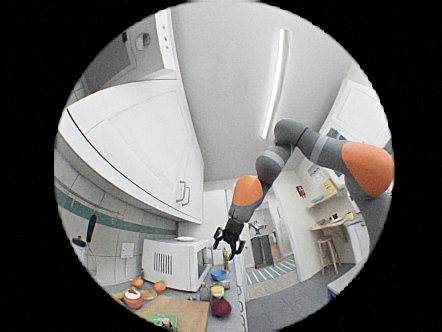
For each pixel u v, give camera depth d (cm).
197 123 95.1
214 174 178.2
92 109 6.1
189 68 50.2
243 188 34.9
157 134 32.6
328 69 33.7
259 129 107.9
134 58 9.7
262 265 167.0
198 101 75.9
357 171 11.2
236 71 56.1
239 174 186.9
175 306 9.8
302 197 151.7
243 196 33.5
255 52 41.5
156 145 32.1
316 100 69.0
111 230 20.7
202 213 93.3
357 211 36.1
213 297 17.4
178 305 10.6
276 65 48.5
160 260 30.0
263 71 54.9
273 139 121.8
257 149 136.0
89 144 7.3
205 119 92.6
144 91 20.8
